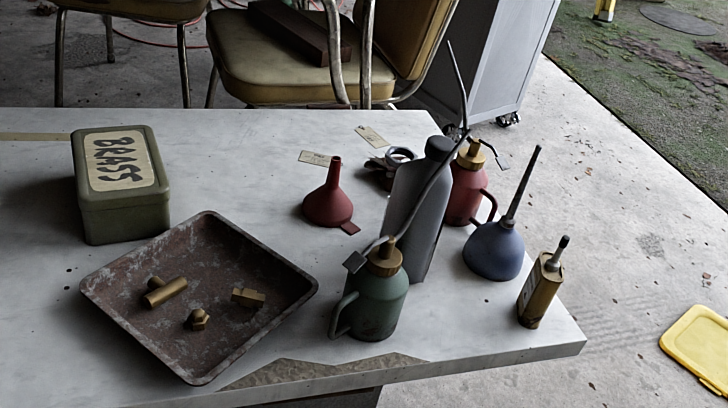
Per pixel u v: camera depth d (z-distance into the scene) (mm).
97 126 987
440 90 2000
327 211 870
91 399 601
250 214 872
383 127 1143
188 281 746
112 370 631
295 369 670
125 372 632
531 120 2282
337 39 1086
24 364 620
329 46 1096
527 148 2099
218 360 661
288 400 690
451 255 874
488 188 1852
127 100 1913
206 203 876
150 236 795
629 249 1718
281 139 1049
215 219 815
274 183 943
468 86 1882
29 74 1940
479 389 1237
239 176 942
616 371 1338
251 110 1112
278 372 663
